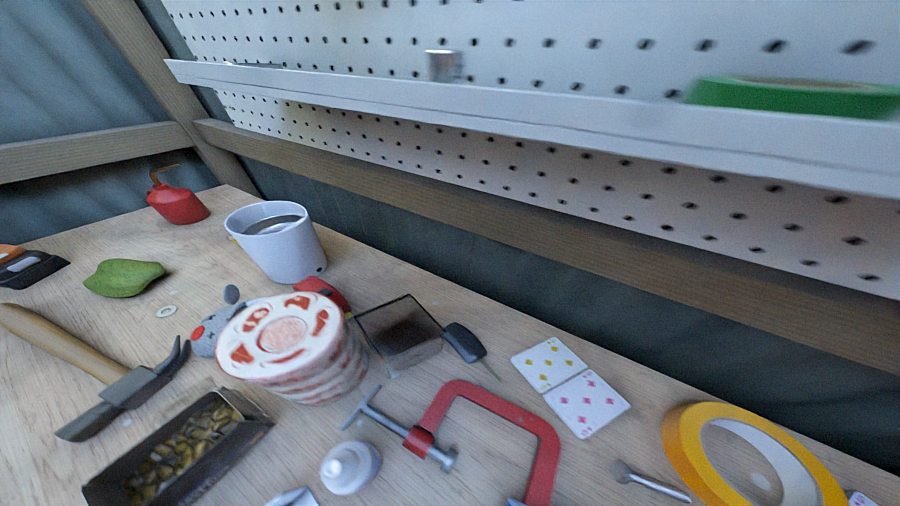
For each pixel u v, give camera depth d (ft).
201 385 1.037
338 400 1.000
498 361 1.128
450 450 0.838
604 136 0.336
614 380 1.070
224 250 1.699
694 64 0.453
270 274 1.391
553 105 0.342
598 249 0.979
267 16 0.857
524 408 0.985
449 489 0.804
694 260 0.835
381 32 0.698
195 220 1.932
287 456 0.864
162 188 1.762
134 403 0.955
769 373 1.180
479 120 0.408
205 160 2.439
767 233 0.560
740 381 1.291
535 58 0.563
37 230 1.973
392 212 1.841
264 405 0.983
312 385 0.789
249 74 0.628
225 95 1.328
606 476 0.833
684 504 0.784
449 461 0.807
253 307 0.828
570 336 1.228
